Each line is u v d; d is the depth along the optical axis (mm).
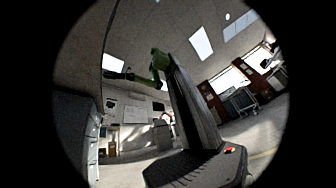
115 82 2266
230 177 77
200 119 332
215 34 1500
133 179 359
